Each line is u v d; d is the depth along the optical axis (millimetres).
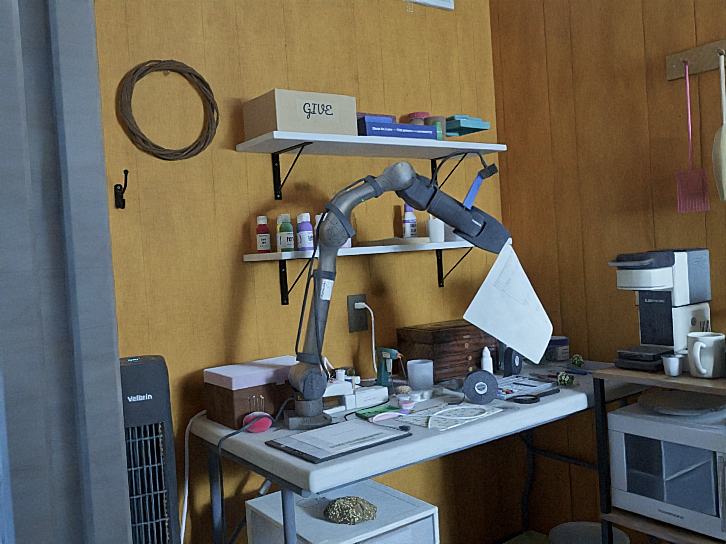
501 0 2360
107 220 181
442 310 2246
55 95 174
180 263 1715
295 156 1922
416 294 2180
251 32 1847
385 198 2112
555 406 1625
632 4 1959
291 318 1904
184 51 1732
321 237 1565
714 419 1552
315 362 1536
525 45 2287
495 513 2377
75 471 180
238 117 1819
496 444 2387
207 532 1744
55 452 178
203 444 1666
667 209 1912
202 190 1754
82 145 177
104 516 178
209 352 1757
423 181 1641
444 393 1784
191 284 1731
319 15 1979
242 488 1805
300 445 1373
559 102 2189
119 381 182
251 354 1828
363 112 2068
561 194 2206
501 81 2385
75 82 176
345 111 1787
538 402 1633
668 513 1560
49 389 177
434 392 1774
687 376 1549
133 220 1647
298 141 1708
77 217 176
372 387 1761
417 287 2183
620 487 1660
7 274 166
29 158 171
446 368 1919
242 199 1821
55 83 174
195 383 1733
